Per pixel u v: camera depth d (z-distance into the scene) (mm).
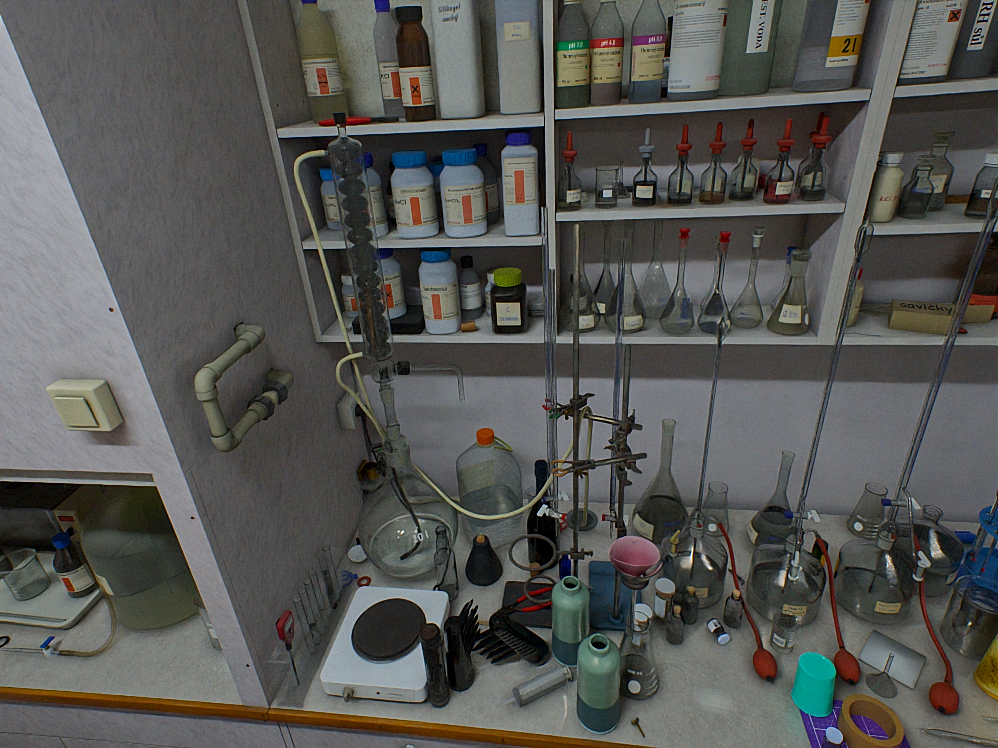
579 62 1142
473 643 1355
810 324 1364
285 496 1368
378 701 1316
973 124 1273
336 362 1633
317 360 1518
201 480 1071
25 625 1561
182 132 1015
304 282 1435
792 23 1228
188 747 1458
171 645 1481
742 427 1682
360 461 1816
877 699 1264
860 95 1103
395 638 1366
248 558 1224
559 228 1486
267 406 1170
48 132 772
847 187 1187
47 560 1756
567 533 1731
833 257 1246
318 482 1534
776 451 1703
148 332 940
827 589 1512
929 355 1514
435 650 1214
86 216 826
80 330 911
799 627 1420
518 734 1235
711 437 1711
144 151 930
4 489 1825
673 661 1359
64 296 886
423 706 1299
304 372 1450
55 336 923
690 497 1820
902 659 1333
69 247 846
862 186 1171
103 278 862
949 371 1526
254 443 1238
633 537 1212
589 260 1517
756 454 1717
